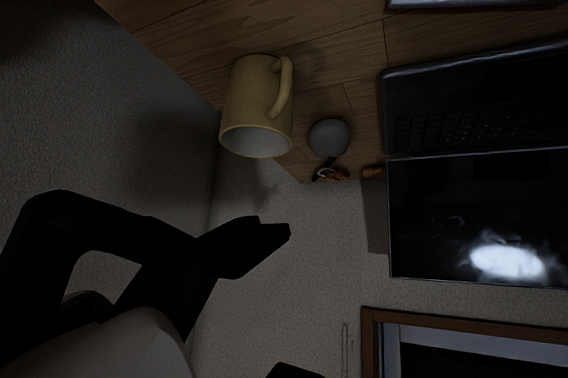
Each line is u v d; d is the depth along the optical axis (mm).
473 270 449
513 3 226
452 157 459
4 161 420
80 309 99
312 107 399
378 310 576
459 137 419
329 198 695
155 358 70
